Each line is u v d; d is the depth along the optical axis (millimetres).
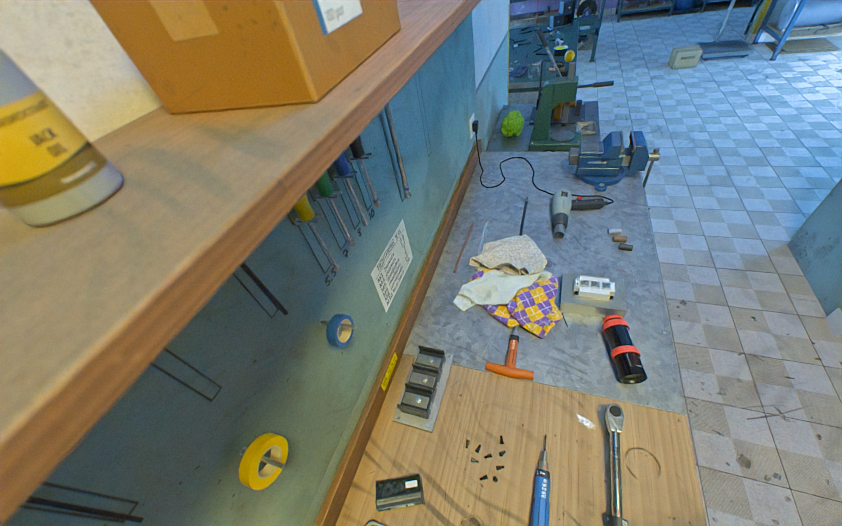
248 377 455
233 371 430
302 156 198
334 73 272
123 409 316
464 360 931
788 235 2131
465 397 859
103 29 286
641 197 1277
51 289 142
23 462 101
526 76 2626
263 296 463
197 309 147
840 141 2680
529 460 739
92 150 190
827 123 2872
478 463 752
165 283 134
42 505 270
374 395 831
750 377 1598
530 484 709
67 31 266
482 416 820
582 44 4933
